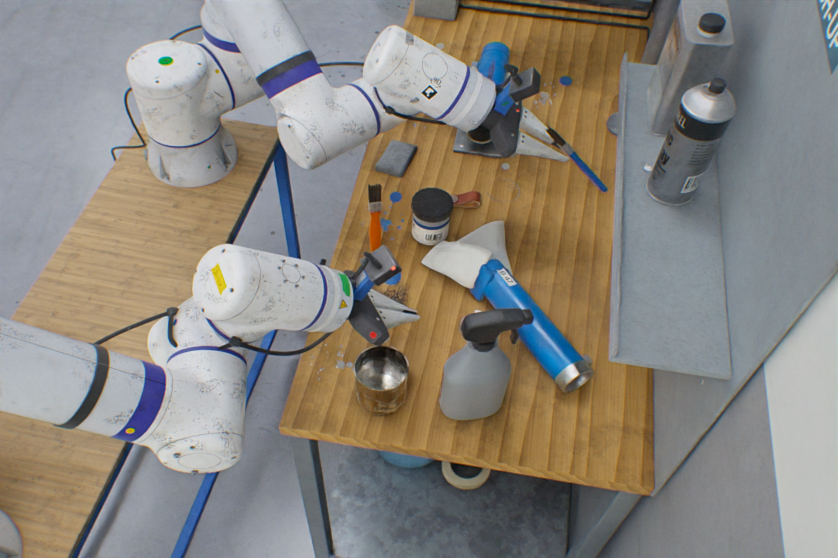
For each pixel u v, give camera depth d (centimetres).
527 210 154.9
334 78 313.9
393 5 344.4
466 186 158.2
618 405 129.5
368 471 192.0
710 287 103.4
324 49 324.6
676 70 111.0
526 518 186.4
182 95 161.5
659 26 148.2
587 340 136.9
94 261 166.4
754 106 104.9
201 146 174.1
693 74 110.6
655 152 118.4
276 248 260.8
